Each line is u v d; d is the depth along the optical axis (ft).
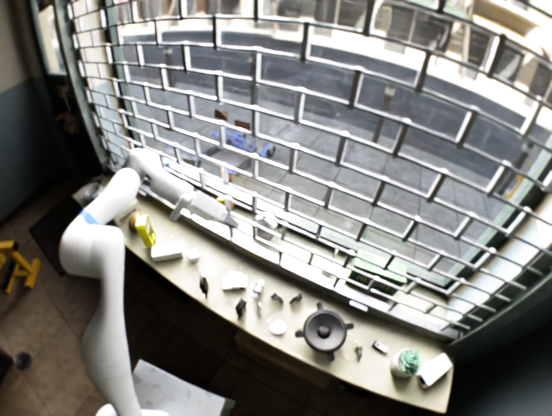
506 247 1.707
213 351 3.558
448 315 2.281
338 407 2.958
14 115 4.257
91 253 1.036
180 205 1.977
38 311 3.357
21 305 3.311
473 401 1.844
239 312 2.157
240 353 3.578
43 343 2.934
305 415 2.869
